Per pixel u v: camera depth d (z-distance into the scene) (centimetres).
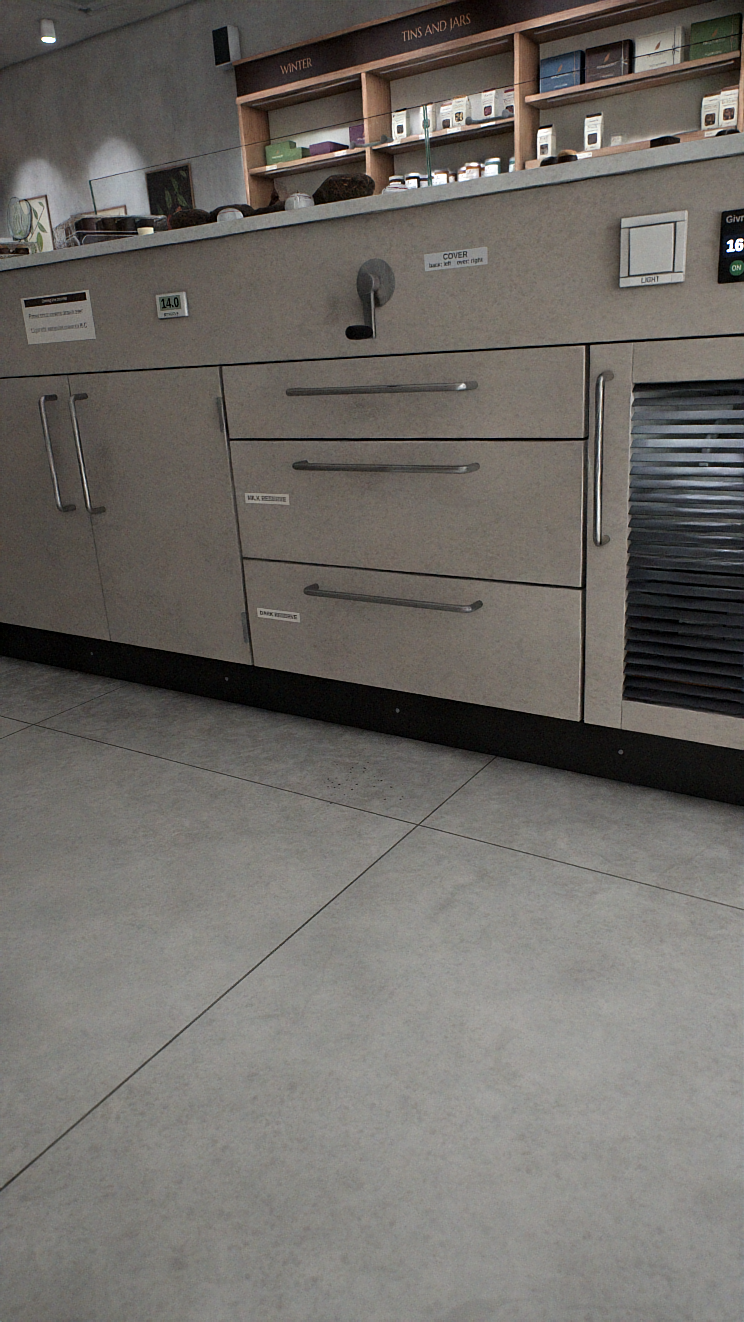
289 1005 99.8
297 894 120.2
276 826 137.8
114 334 167.8
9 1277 71.8
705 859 122.2
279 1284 69.9
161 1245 73.6
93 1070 92.3
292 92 578.6
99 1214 76.6
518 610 139.7
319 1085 88.6
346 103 587.9
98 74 689.7
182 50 643.6
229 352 154.6
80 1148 83.2
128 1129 84.9
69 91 709.8
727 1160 77.9
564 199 117.6
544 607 137.1
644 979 100.3
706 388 115.5
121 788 153.4
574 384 124.3
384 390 135.9
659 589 127.2
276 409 152.9
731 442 116.5
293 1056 92.5
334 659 163.0
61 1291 70.4
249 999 101.1
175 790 151.5
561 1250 71.1
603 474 125.9
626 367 119.8
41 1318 68.5
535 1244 71.7
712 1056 89.1
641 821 132.7
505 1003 98.0
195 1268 71.5
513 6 490.6
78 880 126.7
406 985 101.7
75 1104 88.2
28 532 199.9
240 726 176.0
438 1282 69.3
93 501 185.1
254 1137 83.2
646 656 132.1
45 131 735.7
